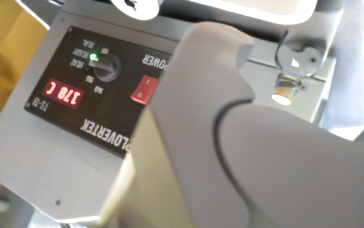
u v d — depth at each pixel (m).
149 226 0.060
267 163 0.065
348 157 0.081
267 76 0.356
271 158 0.067
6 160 0.440
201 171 0.056
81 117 0.383
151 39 0.424
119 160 0.383
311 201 0.062
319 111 0.344
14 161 0.434
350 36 0.315
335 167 0.074
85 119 0.380
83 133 0.375
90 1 0.486
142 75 0.374
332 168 0.074
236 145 0.065
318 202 0.062
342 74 0.386
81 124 0.380
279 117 0.081
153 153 0.060
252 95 0.084
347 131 0.542
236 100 0.079
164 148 0.057
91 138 0.369
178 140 0.059
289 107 0.337
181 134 0.061
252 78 0.361
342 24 0.304
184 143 0.059
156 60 0.374
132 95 0.358
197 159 0.057
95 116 0.377
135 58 0.385
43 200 0.399
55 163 0.411
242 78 0.090
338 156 0.079
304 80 0.341
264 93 0.351
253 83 0.359
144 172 0.063
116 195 0.103
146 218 0.061
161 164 0.057
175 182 0.052
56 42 0.481
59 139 0.421
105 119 0.371
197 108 0.069
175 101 0.068
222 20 0.397
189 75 0.079
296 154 0.072
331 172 0.072
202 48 0.094
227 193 0.054
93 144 0.369
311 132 0.082
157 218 0.057
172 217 0.052
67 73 0.413
